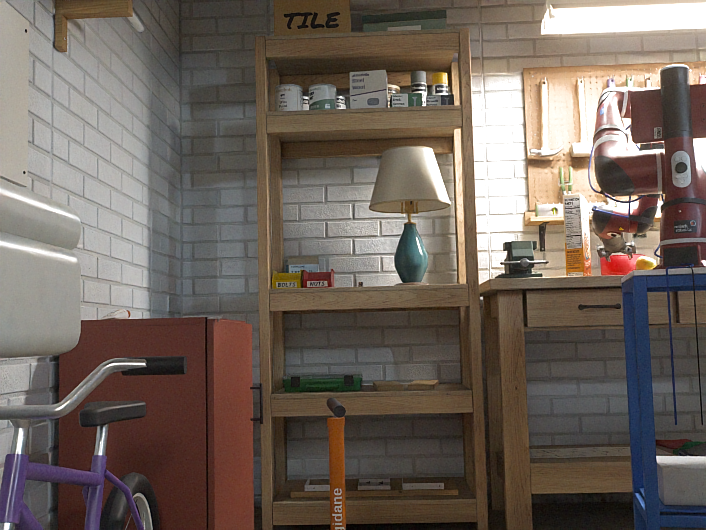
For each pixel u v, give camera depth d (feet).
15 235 0.629
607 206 9.351
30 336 0.635
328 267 11.281
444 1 11.545
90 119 7.975
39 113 6.785
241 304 11.282
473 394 9.489
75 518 6.756
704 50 11.342
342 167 11.409
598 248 10.028
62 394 6.851
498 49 11.449
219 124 11.537
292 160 11.431
